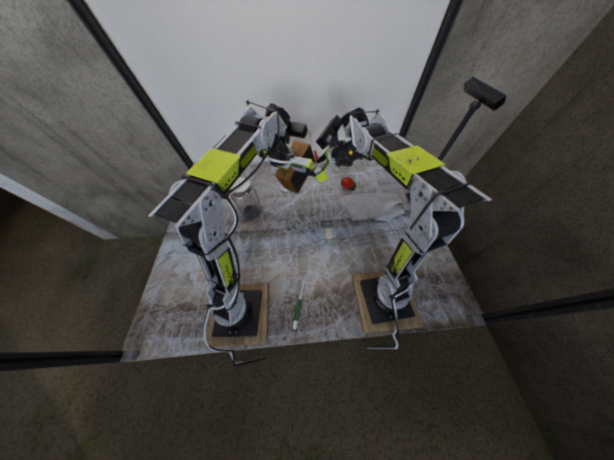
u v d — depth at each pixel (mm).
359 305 643
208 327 631
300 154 625
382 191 930
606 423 805
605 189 761
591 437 853
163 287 707
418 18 649
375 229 815
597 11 722
